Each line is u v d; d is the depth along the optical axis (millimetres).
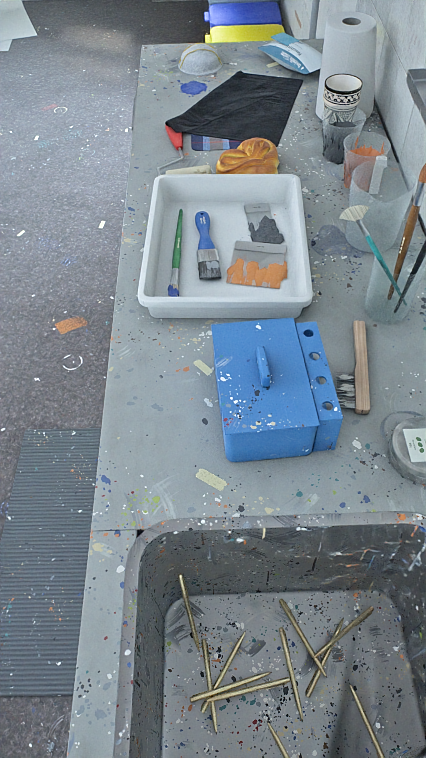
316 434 844
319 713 883
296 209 1158
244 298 999
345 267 1127
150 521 821
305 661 927
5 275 2462
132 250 1172
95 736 665
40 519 1782
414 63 1219
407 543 850
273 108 1490
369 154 1272
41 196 2793
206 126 1442
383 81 1434
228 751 856
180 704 895
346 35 1282
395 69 1341
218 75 1606
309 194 1270
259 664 926
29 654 1550
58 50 3732
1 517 1799
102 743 660
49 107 3299
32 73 3551
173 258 1128
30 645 1564
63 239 2596
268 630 956
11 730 1453
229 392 844
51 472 1879
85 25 3951
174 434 907
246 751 856
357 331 1008
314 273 1119
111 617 743
